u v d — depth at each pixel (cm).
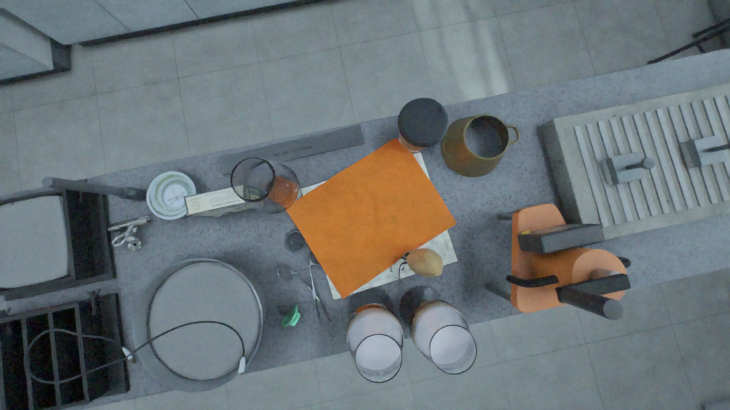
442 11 150.1
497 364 132.9
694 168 51.6
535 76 146.7
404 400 131.3
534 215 42.9
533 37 148.8
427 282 53.5
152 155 142.4
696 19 149.9
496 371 132.6
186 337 47.2
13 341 49.5
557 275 36.4
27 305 53.0
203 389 44.7
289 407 131.0
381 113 144.7
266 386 131.8
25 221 49.5
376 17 149.8
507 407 131.1
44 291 52.4
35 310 50.3
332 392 131.6
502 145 55.5
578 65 147.3
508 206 54.9
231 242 54.1
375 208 54.3
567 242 36.9
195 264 48.4
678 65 57.7
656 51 148.1
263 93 145.6
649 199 50.8
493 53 147.9
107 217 54.3
